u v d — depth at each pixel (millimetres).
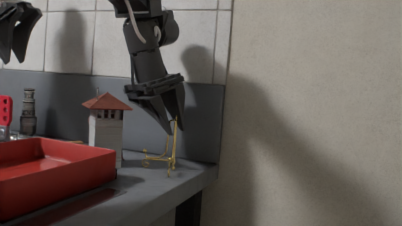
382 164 686
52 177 467
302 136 738
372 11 678
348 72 700
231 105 788
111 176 591
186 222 751
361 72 691
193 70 808
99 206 482
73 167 503
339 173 715
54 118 934
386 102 678
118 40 873
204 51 797
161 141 827
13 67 1000
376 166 690
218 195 808
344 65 702
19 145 627
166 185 603
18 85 975
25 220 414
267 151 765
